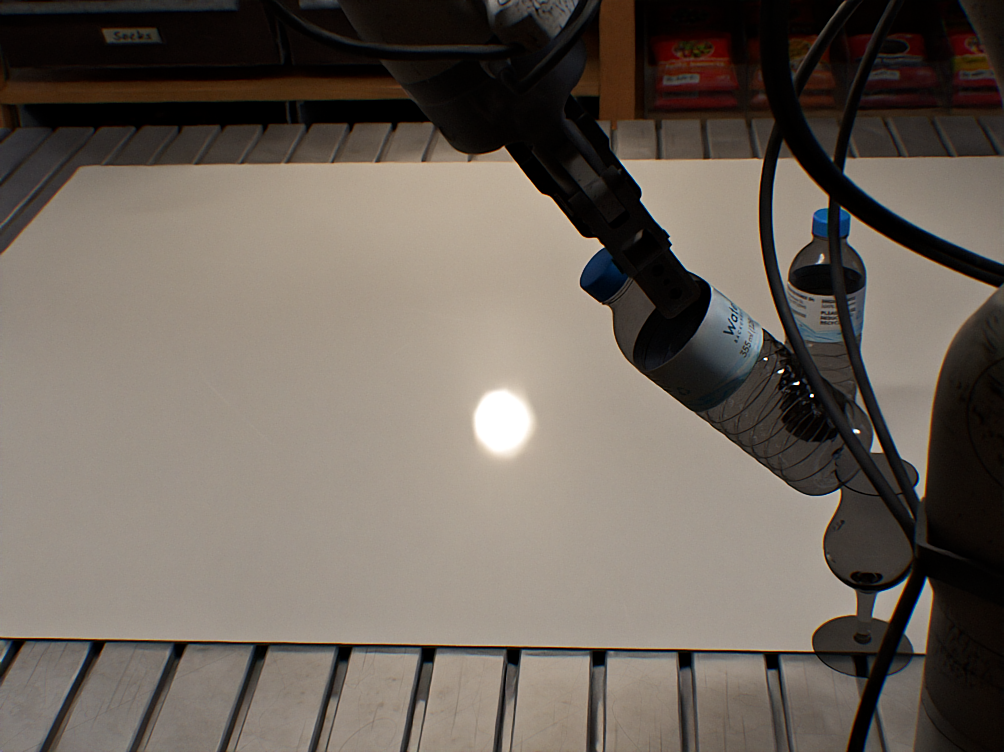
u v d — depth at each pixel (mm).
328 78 2006
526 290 1384
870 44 596
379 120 2251
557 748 855
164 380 1258
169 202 1613
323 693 904
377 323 1336
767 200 659
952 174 1594
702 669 910
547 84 633
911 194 1550
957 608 563
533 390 1217
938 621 585
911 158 1640
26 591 1003
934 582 570
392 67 634
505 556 1016
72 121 2214
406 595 983
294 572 1010
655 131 1760
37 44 1951
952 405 528
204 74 2044
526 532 1040
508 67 596
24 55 1970
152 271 1455
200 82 2013
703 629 939
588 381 1227
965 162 1623
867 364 1233
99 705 903
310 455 1142
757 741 853
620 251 655
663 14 2215
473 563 1011
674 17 2198
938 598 574
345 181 1647
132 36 1929
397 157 1714
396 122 2240
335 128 1811
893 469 579
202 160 1766
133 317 1367
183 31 1917
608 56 1920
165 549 1040
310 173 1673
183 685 916
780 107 527
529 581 991
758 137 1725
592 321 1322
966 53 2009
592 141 667
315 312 1361
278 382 1246
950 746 593
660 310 710
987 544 540
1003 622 549
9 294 1421
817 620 943
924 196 1544
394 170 1671
